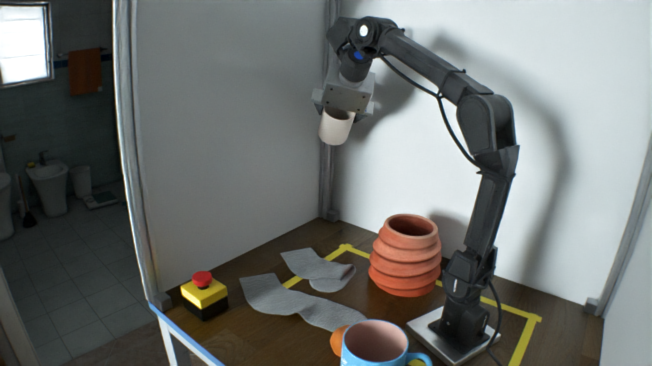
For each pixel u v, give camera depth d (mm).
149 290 758
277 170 1014
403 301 831
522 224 851
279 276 906
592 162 711
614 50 617
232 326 734
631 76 609
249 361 651
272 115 948
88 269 2228
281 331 731
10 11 2504
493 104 548
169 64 692
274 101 940
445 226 983
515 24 735
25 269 2124
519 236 863
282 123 983
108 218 2912
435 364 653
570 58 682
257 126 919
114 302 1964
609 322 667
